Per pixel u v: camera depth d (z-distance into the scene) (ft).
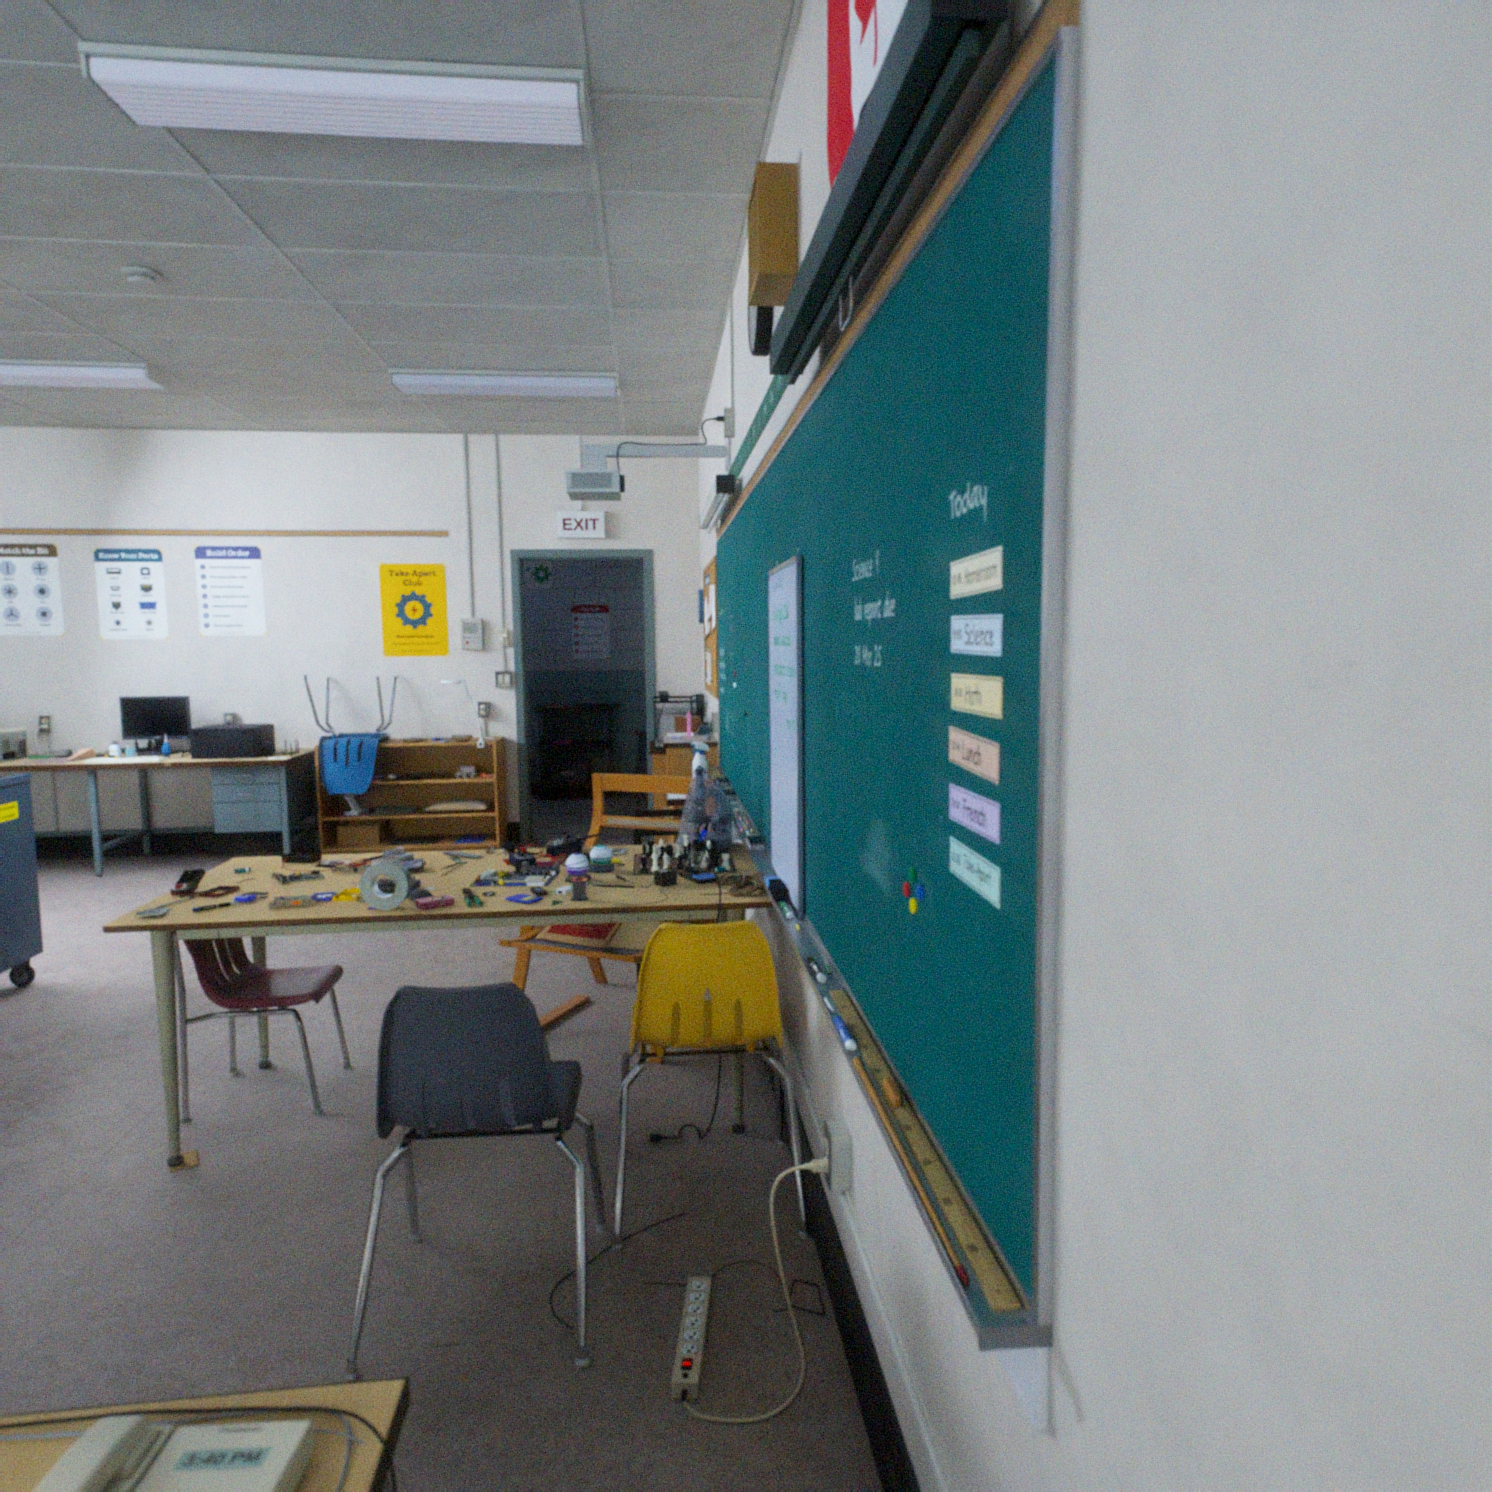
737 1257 8.318
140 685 24.344
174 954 10.641
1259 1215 2.307
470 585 24.734
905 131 4.138
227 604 24.327
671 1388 6.797
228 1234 8.786
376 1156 10.039
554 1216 8.943
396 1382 3.495
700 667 25.469
